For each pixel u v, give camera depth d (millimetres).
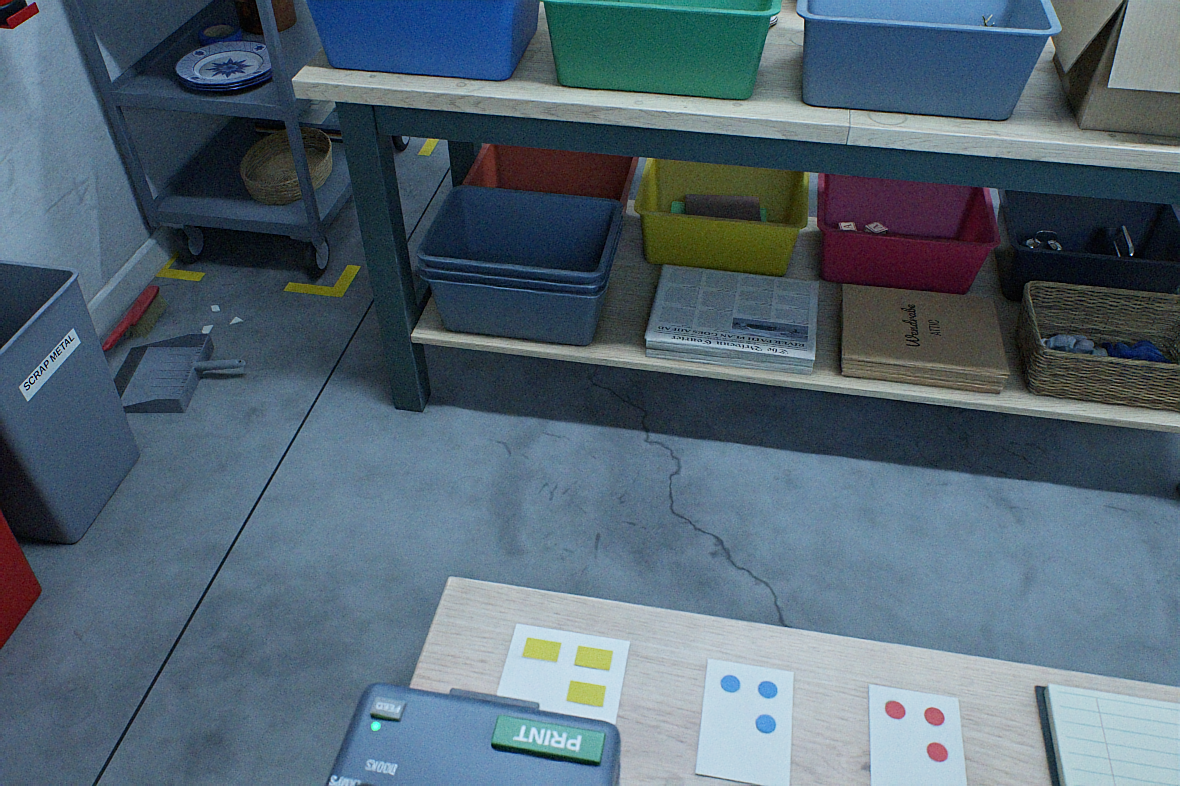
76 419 1959
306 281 2709
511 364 2445
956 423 2283
